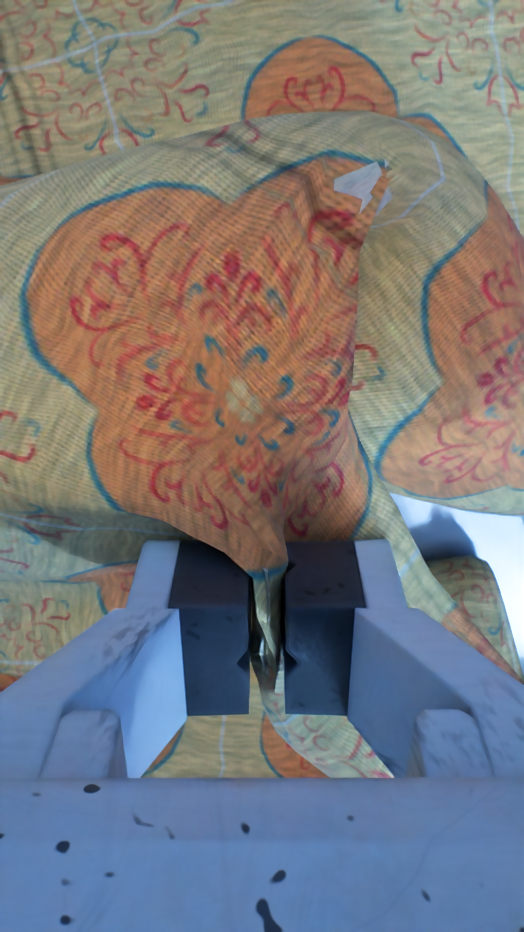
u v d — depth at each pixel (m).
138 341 0.084
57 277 0.082
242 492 0.095
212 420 0.090
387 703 0.083
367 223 0.074
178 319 0.082
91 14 0.140
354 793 0.052
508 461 0.109
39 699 0.070
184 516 0.092
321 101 0.139
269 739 0.169
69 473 0.090
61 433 0.089
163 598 0.086
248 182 0.078
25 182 0.090
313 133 0.080
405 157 0.074
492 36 0.145
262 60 0.137
